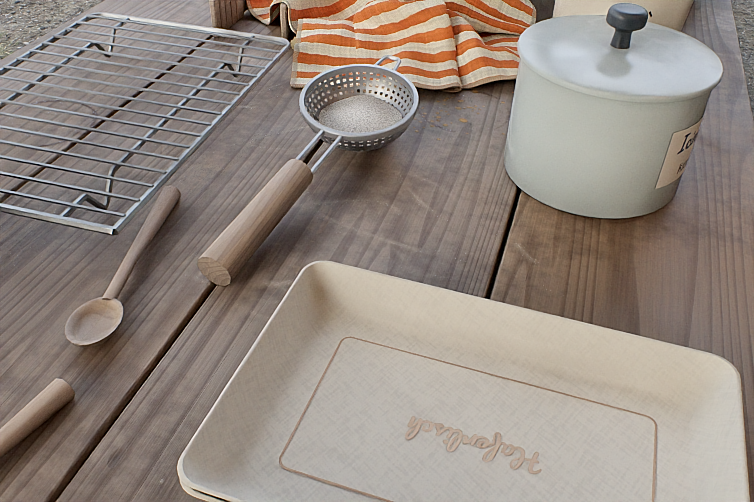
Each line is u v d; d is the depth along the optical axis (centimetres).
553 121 44.2
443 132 54.9
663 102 41.4
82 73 60.9
